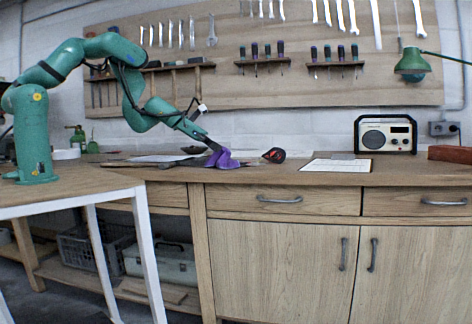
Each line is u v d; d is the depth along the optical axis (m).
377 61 1.390
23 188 0.695
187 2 1.659
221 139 1.727
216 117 1.717
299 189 0.998
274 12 1.493
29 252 1.513
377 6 1.340
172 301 1.270
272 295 1.087
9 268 1.822
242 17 1.545
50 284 1.659
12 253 1.740
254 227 1.064
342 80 1.455
